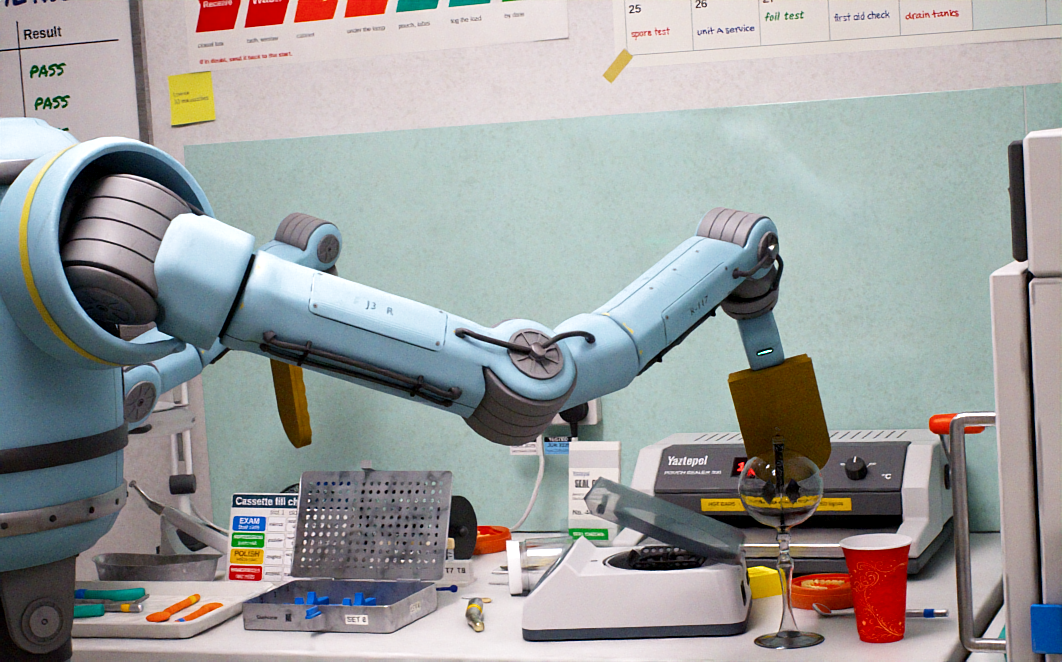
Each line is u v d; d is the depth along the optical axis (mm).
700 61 3056
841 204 3003
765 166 3034
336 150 3262
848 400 3029
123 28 3362
